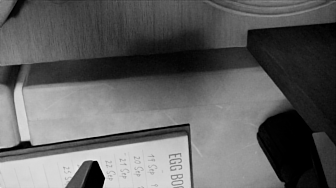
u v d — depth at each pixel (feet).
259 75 1.348
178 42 1.276
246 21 1.261
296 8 1.183
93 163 0.599
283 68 1.045
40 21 1.216
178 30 1.259
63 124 1.378
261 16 1.179
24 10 1.198
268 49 1.142
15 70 1.470
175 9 1.228
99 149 1.373
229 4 1.162
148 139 1.384
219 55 1.440
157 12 1.229
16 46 1.245
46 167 1.388
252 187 1.559
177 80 1.335
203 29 1.263
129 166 1.411
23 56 1.261
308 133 1.333
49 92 1.321
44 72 1.397
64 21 1.221
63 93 1.326
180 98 1.365
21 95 1.395
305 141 1.288
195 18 1.245
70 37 1.244
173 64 1.399
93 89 1.328
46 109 1.348
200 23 1.254
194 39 1.275
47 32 1.232
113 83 1.326
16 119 1.412
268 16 1.180
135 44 1.269
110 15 1.223
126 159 1.397
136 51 1.280
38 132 1.385
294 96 0.984
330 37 1.189
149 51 1.283
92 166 0.594
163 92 1.350
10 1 1.032
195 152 1.468
